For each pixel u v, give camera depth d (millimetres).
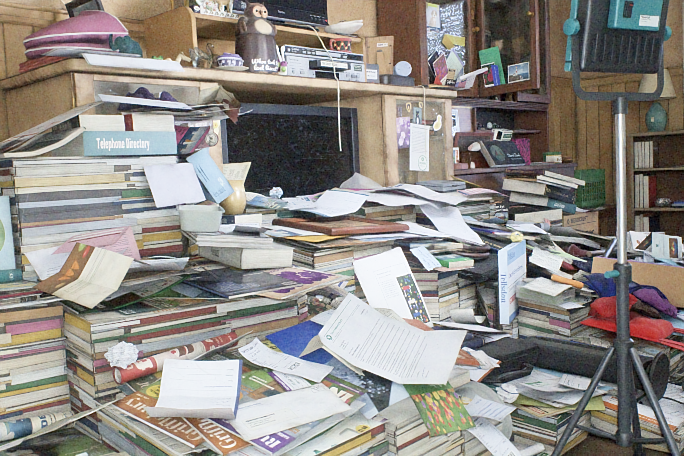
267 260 1737
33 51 1987
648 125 4658
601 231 5157
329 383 1354
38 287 1380
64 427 1416
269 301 1697
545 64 4300
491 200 3091
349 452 1254
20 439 1257
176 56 2377
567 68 1494
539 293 2194
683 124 4694
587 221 3654
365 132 2899
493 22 4312
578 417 1586
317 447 1198
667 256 2782
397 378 1407
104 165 1720
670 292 2348
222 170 2230
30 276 1592
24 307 1425
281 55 2525
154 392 1295
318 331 1555
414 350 1500
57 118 1743
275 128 2562
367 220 2417
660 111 4605
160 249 1836
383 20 3495
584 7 1440
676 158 4720
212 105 1820
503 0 4026
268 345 1628
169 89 2355
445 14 3818
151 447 1245
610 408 1874
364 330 1519
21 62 2257
